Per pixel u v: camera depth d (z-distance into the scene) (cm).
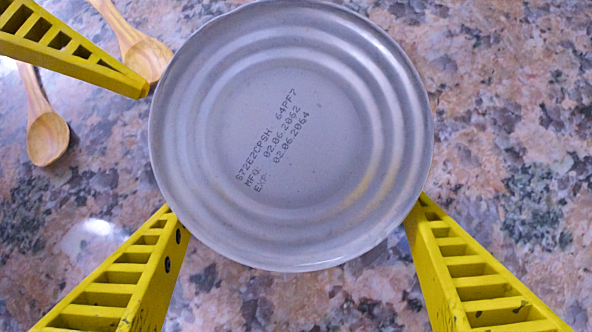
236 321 26.4
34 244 29.8
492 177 28.6
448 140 30.1
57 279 28.5
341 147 12.4
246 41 11.9
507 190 28.2
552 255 26.0
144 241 12.8
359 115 12.1
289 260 13.2
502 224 27.3
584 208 27.0
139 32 36.0
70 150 32.8
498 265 10.6
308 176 12.6
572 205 27.2
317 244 13.0
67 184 31.6
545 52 32.4
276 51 11.9
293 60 11.9
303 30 11.7
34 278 28.7
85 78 14.9
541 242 26.4
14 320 27.4
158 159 12.9
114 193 30.9
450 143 30.0
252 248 13.2
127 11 38.4
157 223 13.5
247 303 26.9
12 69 37.3
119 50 36.5
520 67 32.0
